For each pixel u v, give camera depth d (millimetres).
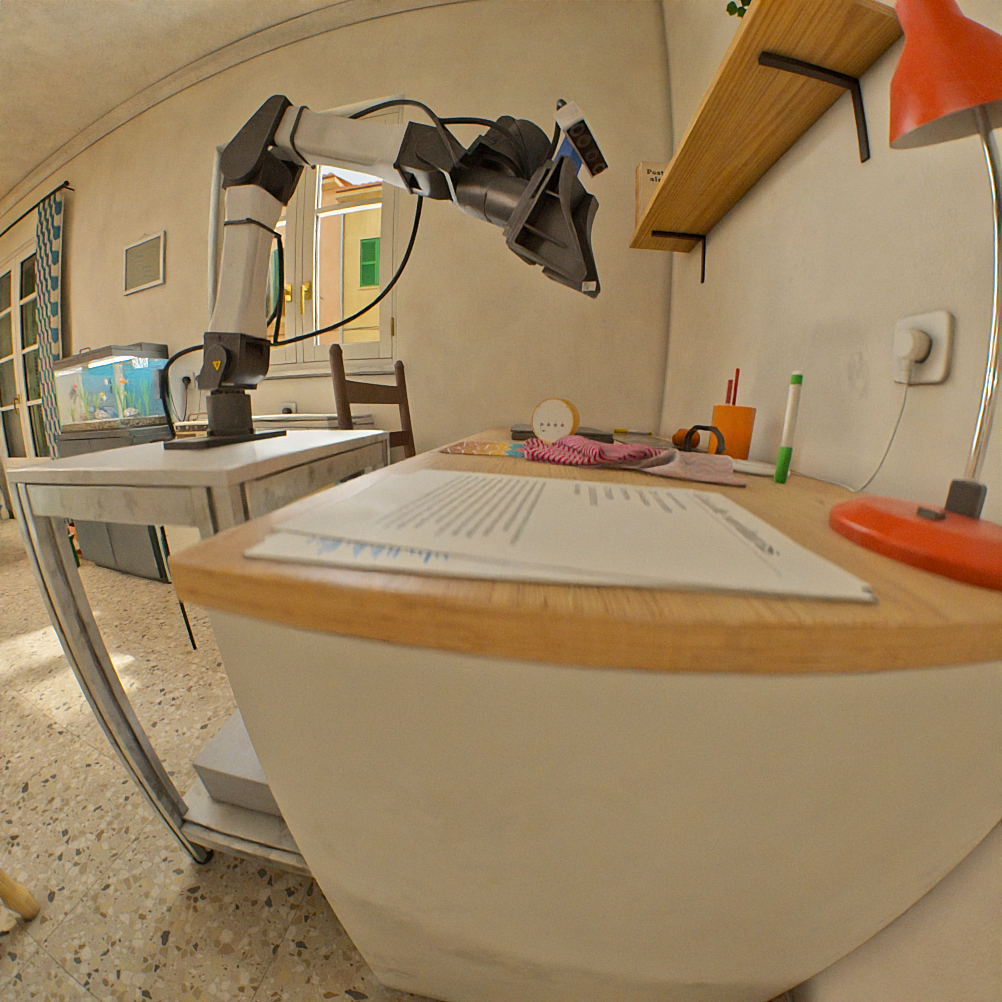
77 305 1570
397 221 1294
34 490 279
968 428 238
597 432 812
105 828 486
